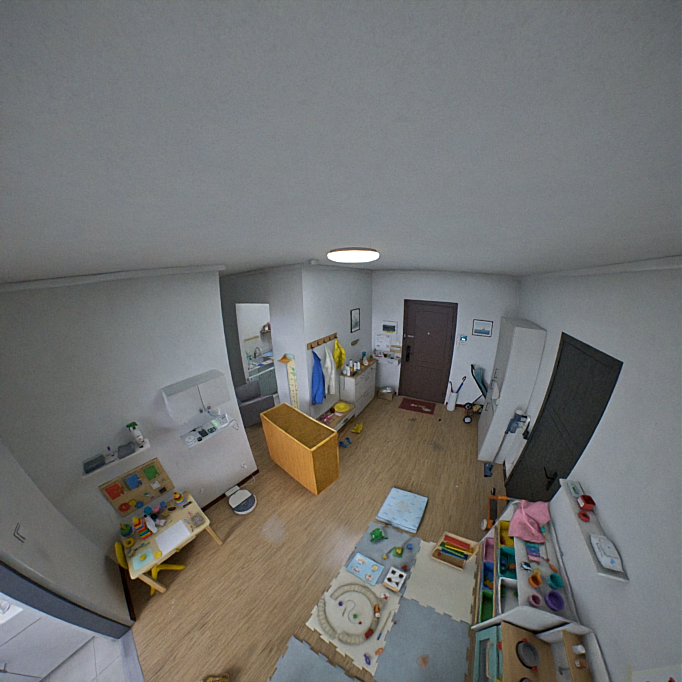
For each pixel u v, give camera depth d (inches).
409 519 65.03
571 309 47.04
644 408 16.56
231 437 83.19
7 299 18.19
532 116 5.01
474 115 6.21
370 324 177.79
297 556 53.28
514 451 76.16
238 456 86.31
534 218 17.19
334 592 39.96
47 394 25.93
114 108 3.88
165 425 57.20
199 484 66.94
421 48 3.53
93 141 4.81
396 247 53.95
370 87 5.66
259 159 11.50
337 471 93.80
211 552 48.87
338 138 9.86
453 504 70.39
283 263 92.41
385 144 10.31
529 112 4.87
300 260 84.85
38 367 24.40
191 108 5.46
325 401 132.00
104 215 12.02
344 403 136.79
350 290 143.09
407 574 44.02
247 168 12.44
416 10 2.37
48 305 25.91
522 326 75.63
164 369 57.67
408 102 6.34
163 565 35.06
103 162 6.37
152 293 51.83
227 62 3.81
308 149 11.01
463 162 10.83
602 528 16.44
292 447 85.31
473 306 132.06
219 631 25.20
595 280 33.66
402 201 20.82
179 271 57.27
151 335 53.07
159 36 2.28
